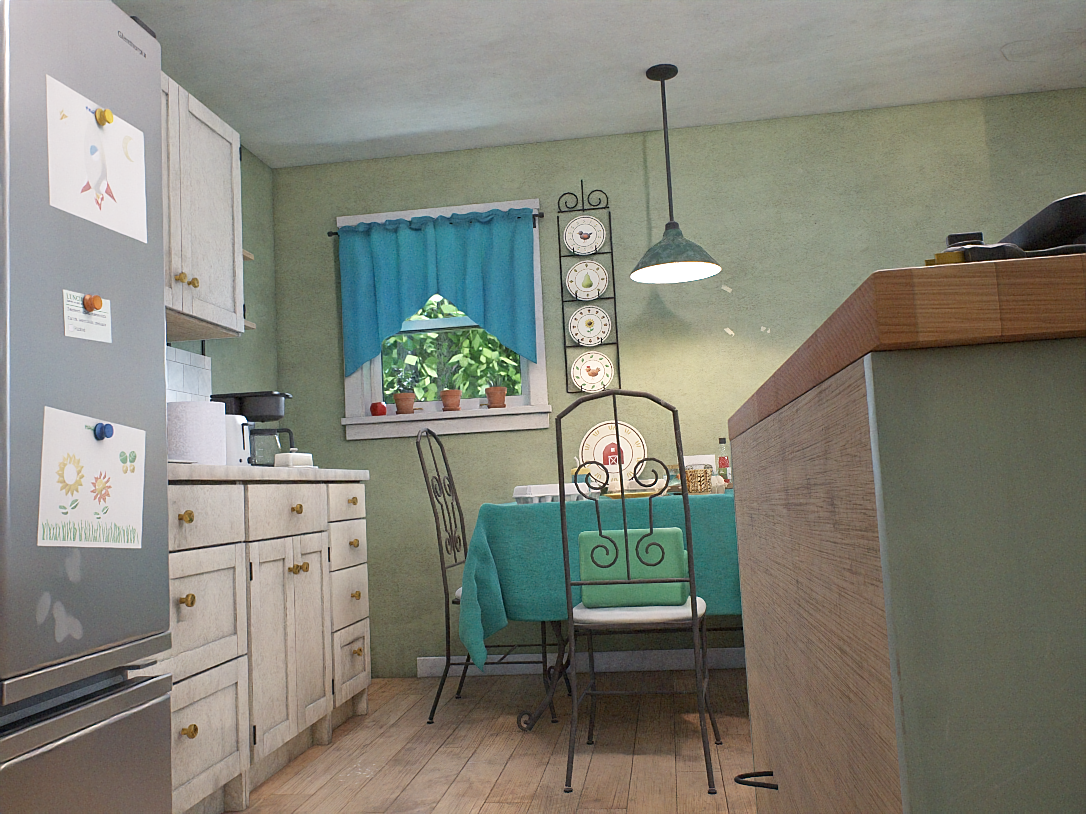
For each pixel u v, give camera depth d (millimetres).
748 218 4086
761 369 4024
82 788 1472
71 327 1516
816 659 757
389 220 4222
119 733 1577
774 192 4081
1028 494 473
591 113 3946
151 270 1771
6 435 1355
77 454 1512
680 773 2557
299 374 4293
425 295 4172
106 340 1610
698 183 4128
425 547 4148
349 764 2814
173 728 2111
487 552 3017
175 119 2865
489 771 2668
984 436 478
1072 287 460
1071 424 473
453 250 4193
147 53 1808
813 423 694
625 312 4121
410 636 4123
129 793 1595
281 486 2765
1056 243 614
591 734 2890
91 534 1534
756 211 4084
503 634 4071
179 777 2123
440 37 3219
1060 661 465
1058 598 467
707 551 2949
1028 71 3763
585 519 3007
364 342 4179
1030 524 472
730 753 2719
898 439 483
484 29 3180
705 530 2956
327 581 3083
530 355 4091
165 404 1789
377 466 4208
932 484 479
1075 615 465
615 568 2614
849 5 3151
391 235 4231
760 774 1205
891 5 3167
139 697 1642
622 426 4065
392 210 4302
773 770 1192
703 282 4088
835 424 606
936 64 3650
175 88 2878
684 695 3481
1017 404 477
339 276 4308
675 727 3036
